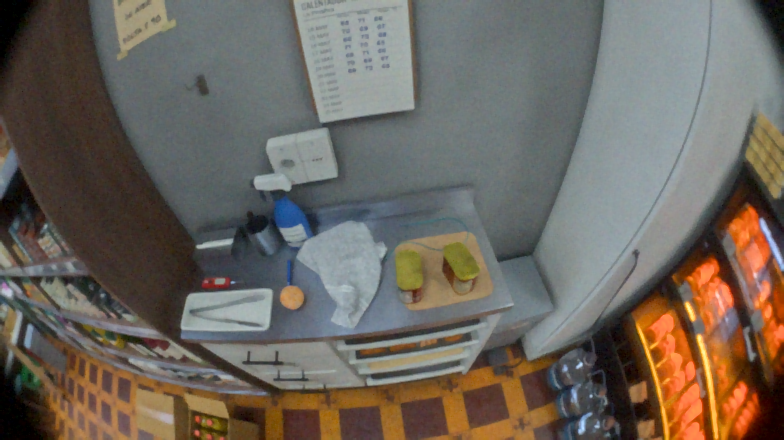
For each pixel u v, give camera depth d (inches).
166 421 30.15
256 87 21.85
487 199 35.61
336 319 25.59
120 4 10.98
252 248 32.40
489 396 45.89
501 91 25.15
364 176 30.66
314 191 31.18
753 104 8.80
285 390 49.07
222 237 30.26
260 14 17.40
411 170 30.90
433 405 46.06
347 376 39.78
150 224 25.07
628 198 22.69
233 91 21.60
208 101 21.63
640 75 17.06
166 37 16.02
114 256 18.37
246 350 28.73
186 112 21.75
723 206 17.91
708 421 9.49
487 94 25.30
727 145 13.53
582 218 31.48
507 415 42.57
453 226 32.42
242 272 30.04
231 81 20.90
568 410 36.04
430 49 21.75
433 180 32.29
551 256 40.33
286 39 19.42
